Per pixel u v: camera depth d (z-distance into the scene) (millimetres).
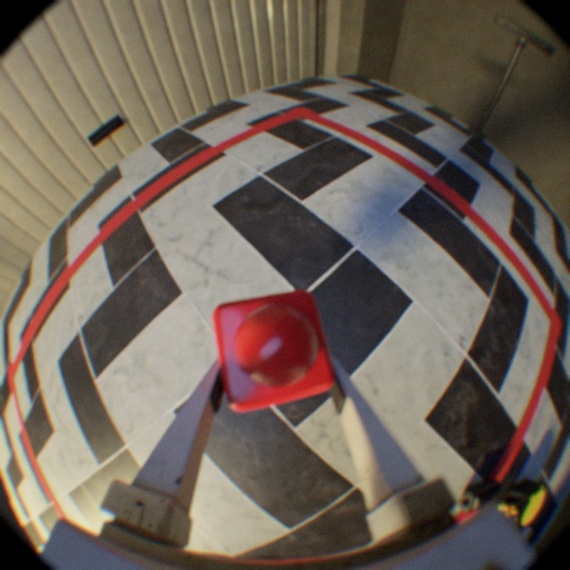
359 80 454
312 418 146
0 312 338
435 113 369
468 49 329
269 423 145
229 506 113
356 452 54
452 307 173
